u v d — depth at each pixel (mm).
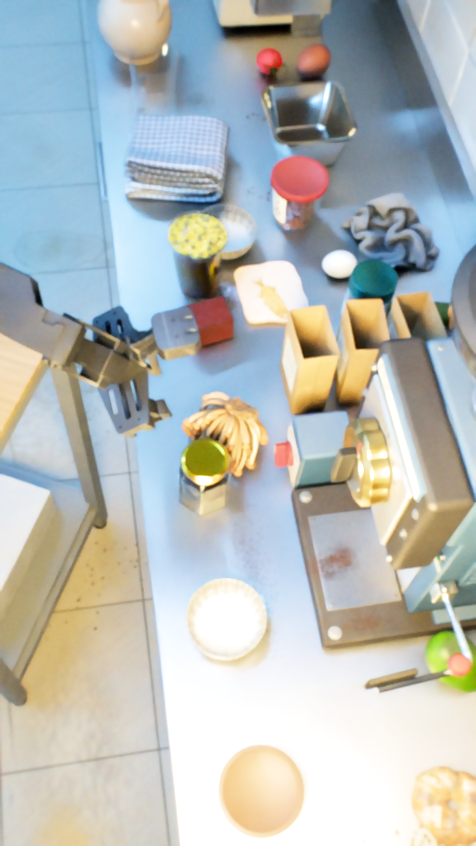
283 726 1063
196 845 992
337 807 1021
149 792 1752
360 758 1050
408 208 1462
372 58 1702
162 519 1190
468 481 776
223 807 926
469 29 1384
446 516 774
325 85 1534
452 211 1487
